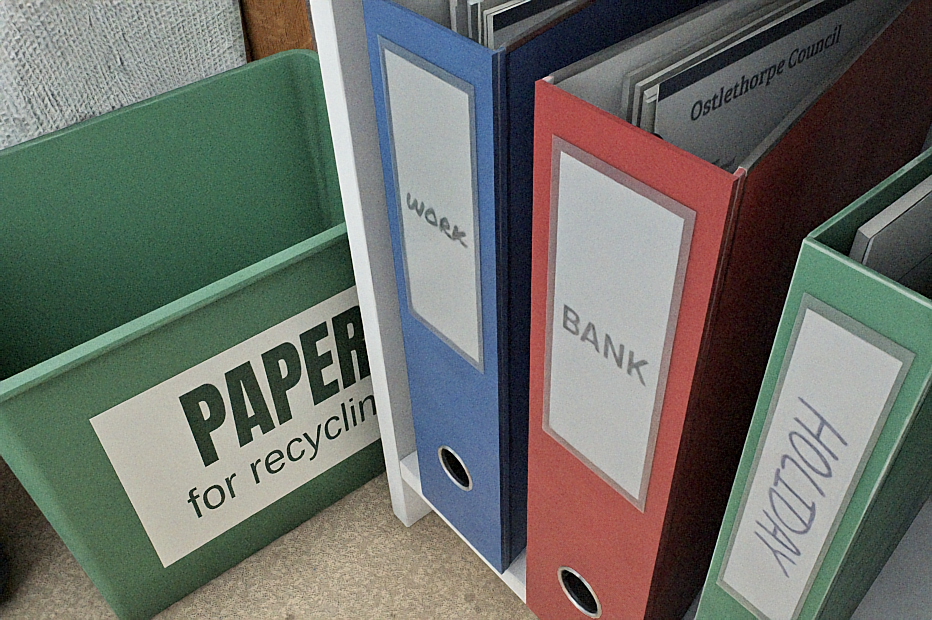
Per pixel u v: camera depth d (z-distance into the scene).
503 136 0.306
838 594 0.308
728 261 0.250
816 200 0.313
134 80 0.602
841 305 0.214
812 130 0.267
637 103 0.294
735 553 0.298
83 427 0.444
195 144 0.629
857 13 0.347
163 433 0.481
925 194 0.239
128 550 0.517
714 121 0.316
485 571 0.587
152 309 0.676
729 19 0.316
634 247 0.266
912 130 0.427
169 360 0.455
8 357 0.621
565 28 0.308
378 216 0.436
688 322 0.264
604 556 0.381
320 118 0.667
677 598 0.430
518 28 0.348
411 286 0.410
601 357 0.308
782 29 0.316
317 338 0.518
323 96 0.646
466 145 0.317
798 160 0.268
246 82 0.630
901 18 0.304
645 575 0.360
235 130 0.643
